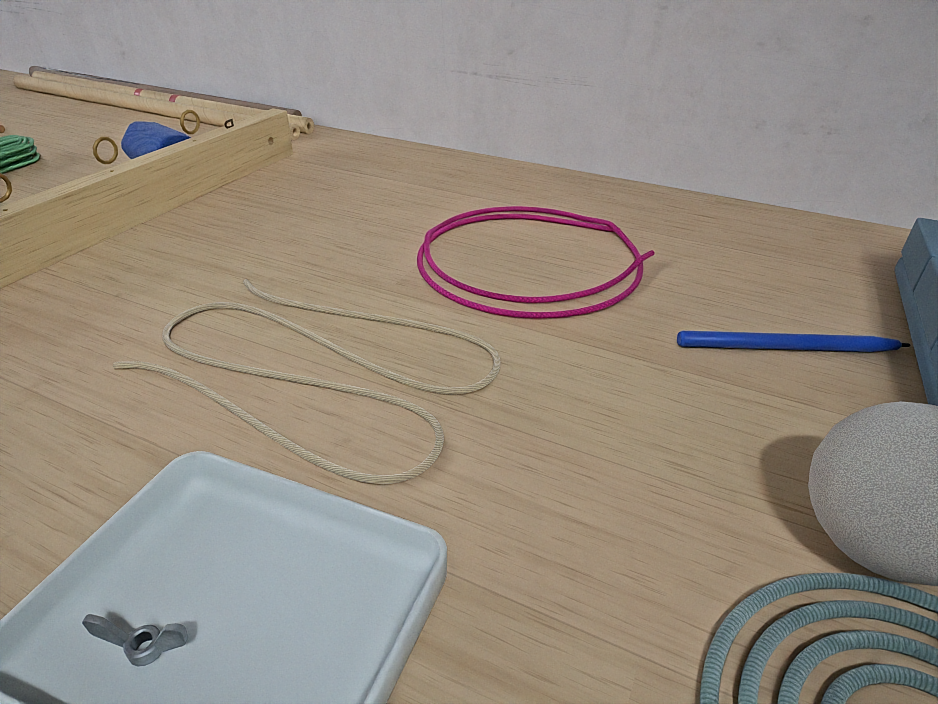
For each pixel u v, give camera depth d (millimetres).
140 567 249
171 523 266
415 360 368
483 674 220
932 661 223
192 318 400
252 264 459
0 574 248
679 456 308
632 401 341
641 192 587
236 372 356
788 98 523
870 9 471
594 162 623
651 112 576
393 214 536
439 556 235
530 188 590
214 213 531
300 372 357
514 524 273
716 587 250
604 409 336
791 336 378
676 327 402
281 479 265
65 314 401
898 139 505
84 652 221
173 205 536
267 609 235
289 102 745
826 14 484
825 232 522
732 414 334
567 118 612
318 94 722
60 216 449
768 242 505
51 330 386
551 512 279
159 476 265
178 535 261
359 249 482
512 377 357
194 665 218
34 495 281
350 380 352
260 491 274
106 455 302
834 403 343
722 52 527
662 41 542
